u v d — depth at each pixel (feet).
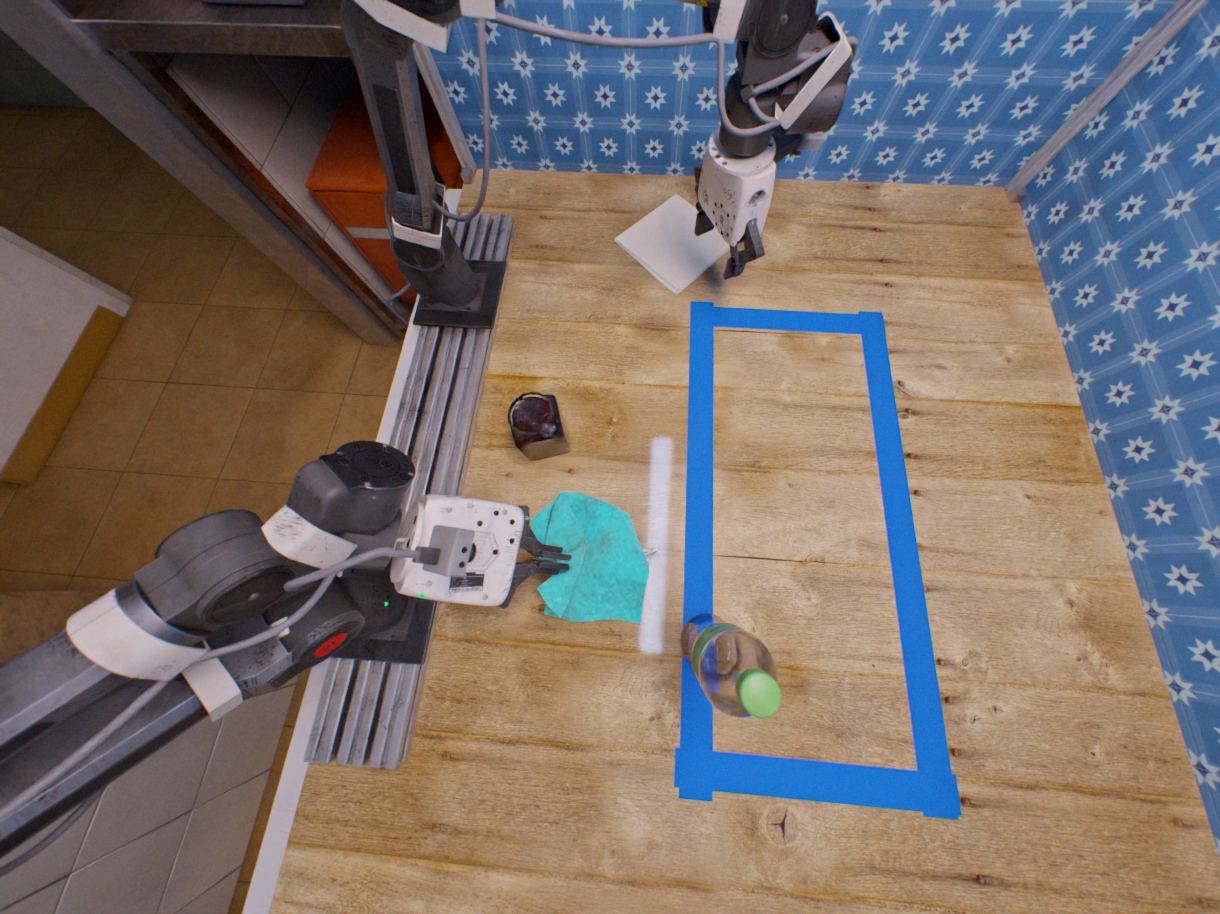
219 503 4.347
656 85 2.066
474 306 2.081
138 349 4.977
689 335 2.157
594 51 1.949
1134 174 1.825
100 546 4.224
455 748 1.585
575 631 1.710
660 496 1.886
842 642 1.679
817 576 1.762
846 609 1.719
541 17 1.842
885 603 1.723
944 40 1.822
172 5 2.111
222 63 2.818
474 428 1.994
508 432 2.000
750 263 2.299
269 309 5.131
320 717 1.540
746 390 2.049
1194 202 1.614
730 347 2.129
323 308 5.122
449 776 1.556
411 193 1.498
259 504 4.336
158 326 5.079
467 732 1.601
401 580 1.176
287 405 4.701
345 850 1.490
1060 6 1.693
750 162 1.470
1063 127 2.101
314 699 1.655
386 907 1.437
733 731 1.587
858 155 2.329
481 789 1.541
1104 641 1.663
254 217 3.159
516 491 1.905
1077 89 1.960
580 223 2.414
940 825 1.483
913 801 1.506
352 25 1.045
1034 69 1.898
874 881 1.436
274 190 3.097
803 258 2.304
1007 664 1.643
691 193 2.473
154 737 0.971
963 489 1.871
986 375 2.052
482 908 1.432
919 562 1.773
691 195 2.468
